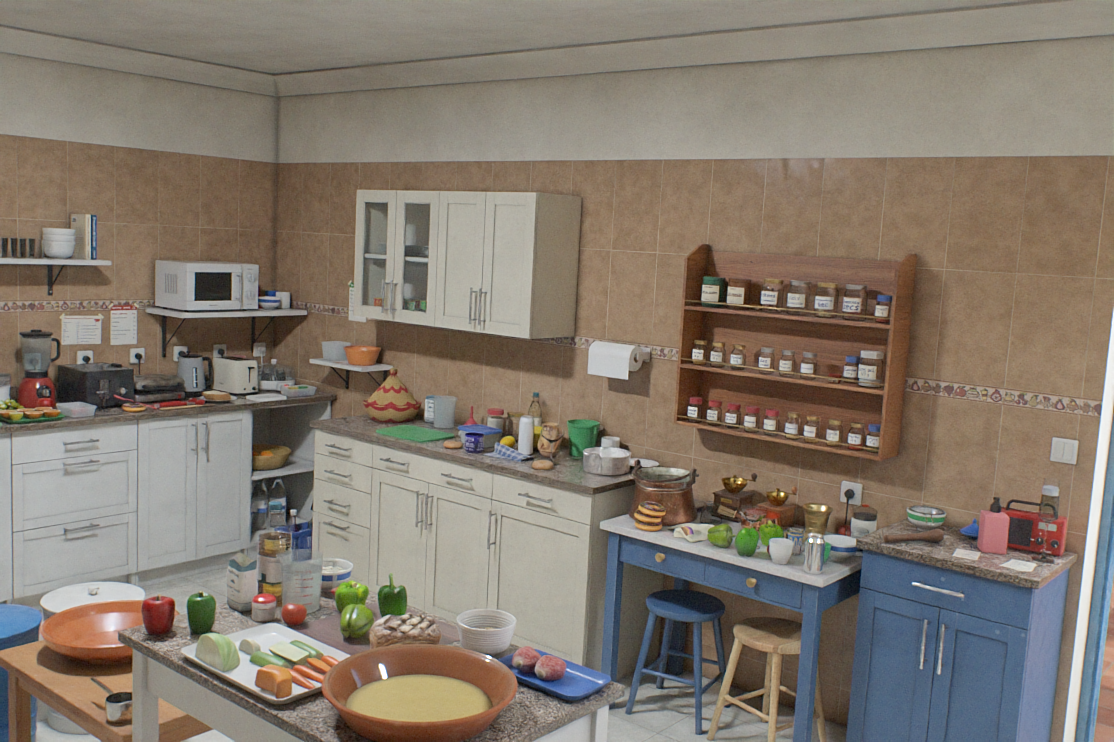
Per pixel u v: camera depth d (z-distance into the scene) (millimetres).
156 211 5794
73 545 5047
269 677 2392
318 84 5999
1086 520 3604
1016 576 3328
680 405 4454
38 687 3212
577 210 4878
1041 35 3587
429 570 4882
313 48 5199
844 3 3696
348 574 3082
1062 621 3655
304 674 2484
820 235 4156
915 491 3977
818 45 4086
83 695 3127
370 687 2400
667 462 4681
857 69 4020
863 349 4064
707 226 4479
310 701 2369
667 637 4398
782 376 4155
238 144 6131
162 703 3102
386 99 5695
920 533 3649
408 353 5707
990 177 3736
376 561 5117
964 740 3492
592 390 4924
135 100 5629
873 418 4056
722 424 4422
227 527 5691
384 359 5833
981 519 3608
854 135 4043
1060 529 3551
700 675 4088
